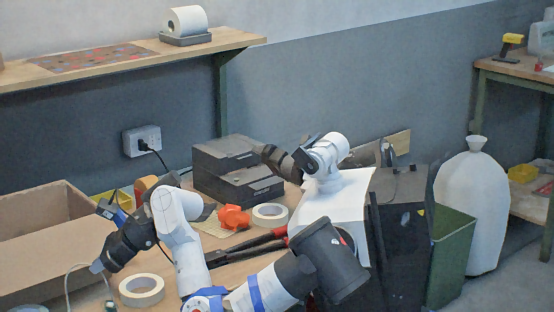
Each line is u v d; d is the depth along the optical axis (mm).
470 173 3296
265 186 2142
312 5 2700
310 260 1263
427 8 3204
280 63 2675
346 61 2931
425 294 3110
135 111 2293
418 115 3407
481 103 3646
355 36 2923
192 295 1366
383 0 2978
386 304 1445
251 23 2519
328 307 1476
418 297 1419
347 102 3014
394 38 3104
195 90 2436
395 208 1358
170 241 1420
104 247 1506
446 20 3333
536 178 4080
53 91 2077
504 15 3676
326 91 2901
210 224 2080
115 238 1508
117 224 1484
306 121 2871
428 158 3582
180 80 2380
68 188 1902
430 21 3249
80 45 2093
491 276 3476
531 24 3659
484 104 3661
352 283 1238
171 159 2453
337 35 2846
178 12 2108
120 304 1691
